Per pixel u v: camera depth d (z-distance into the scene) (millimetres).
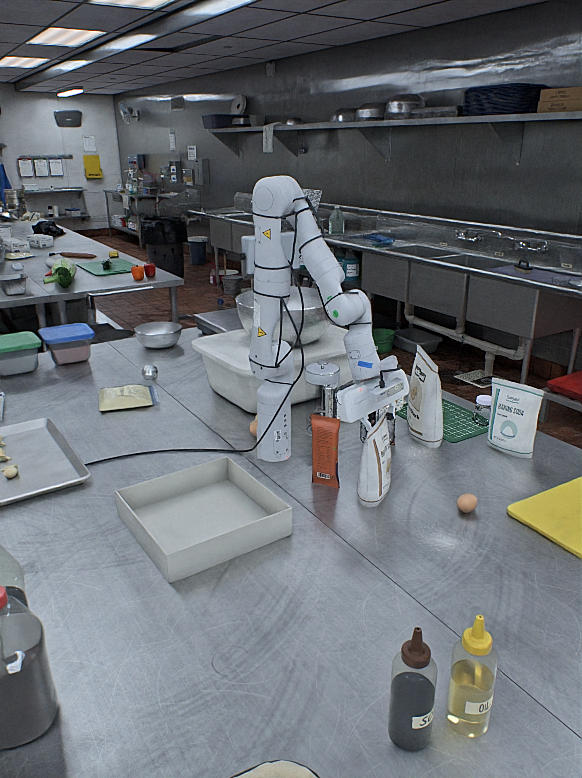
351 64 6011
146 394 2150
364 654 1074
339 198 6597
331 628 1131
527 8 4357
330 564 1303
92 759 894
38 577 1270
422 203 5591
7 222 7057
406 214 5783
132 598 1210
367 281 5327
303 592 1222
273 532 1368
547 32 4268
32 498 1554
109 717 959
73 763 888
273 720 952
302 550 1348
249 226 6899
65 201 11976
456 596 1209
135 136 11291
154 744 916
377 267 5178
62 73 8277
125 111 10794
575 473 1652
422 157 5478
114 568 1296
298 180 7176
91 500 1543
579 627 1129
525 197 4680
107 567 1299
